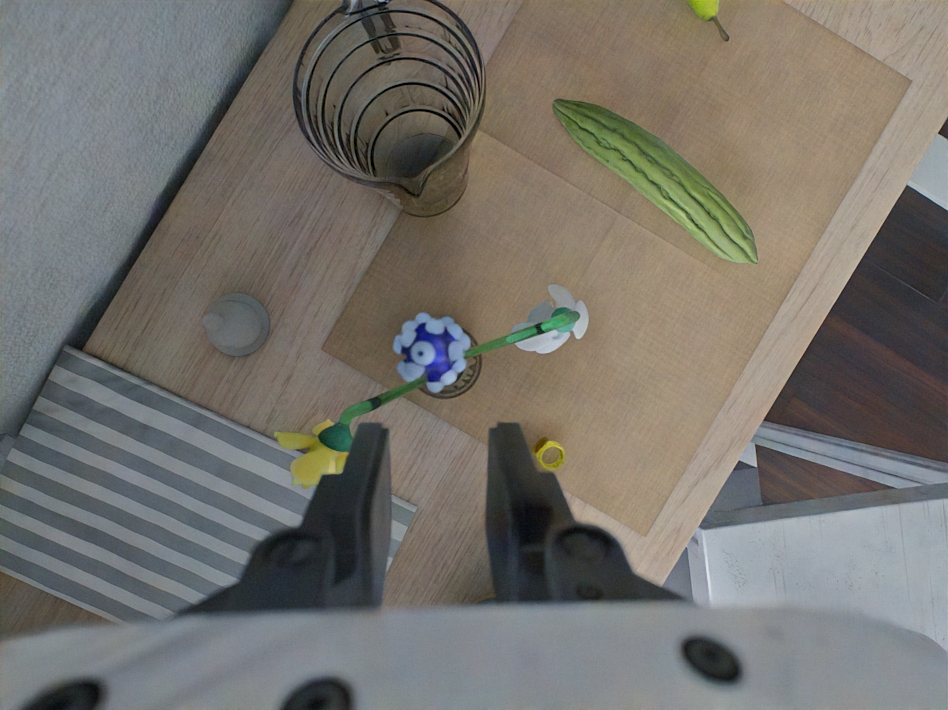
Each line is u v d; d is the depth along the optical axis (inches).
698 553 22.83
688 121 15.84
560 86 15.74
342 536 3.36
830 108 15.93
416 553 15.99
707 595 22.42
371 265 15.69
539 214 15.78
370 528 3.41
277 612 2.60
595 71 15.75
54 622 15.78
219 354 15.77
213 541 15.67
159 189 15.89
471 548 16.03
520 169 15.75
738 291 15.96
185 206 15.67
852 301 50.56
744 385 16.14
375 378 15.75
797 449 36.82
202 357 15.76
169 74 13.83
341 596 3.15
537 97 15.73
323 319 15.82
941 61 16.13
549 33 15.70
